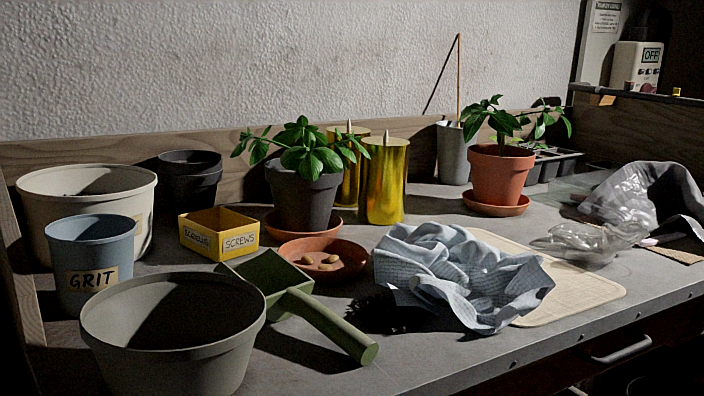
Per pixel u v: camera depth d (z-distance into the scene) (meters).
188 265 0.779
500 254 0.774
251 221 0.832
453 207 1.074
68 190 0.842
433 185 1.211
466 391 0.661
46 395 0.510
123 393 0.485
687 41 1.762
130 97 0.937
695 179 1.267
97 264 0.620
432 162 1.269
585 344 0.772
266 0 1.017
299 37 1.068
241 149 0.848
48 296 0.680
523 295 0.651
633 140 1.365
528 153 1.069
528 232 0.964
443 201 1.107
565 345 0.667
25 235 0.852
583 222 1.019
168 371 0.465
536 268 0.674
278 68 1.062
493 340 0.632
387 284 0.705
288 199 0.853
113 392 0.495
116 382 0.482
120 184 0.860
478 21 1.294
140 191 0.755
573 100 1.521
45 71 0.863
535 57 1.423
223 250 0.786
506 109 1.412
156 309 0.583
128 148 0.914
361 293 0.723
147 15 0.920
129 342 0.564
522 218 1.032
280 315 0.642
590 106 1.440
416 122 1.217
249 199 1.050
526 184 1.229
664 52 1.596
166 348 0.580
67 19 0.862
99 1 0.879
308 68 1.094
